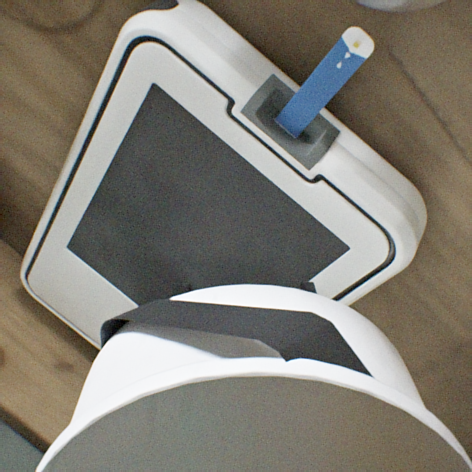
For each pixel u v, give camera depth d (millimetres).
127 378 111
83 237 253
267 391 79
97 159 217
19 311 324
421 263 213
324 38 177
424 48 166
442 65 166
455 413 255
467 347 228
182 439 72
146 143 201
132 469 71
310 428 73
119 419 81
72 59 228
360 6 167
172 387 84
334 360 89
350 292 201
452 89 169
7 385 304
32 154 277
